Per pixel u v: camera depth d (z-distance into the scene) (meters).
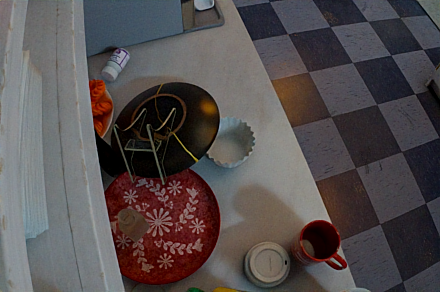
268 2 2.175
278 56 1.965
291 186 0.786
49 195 0.250
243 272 0.697
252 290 0.680
